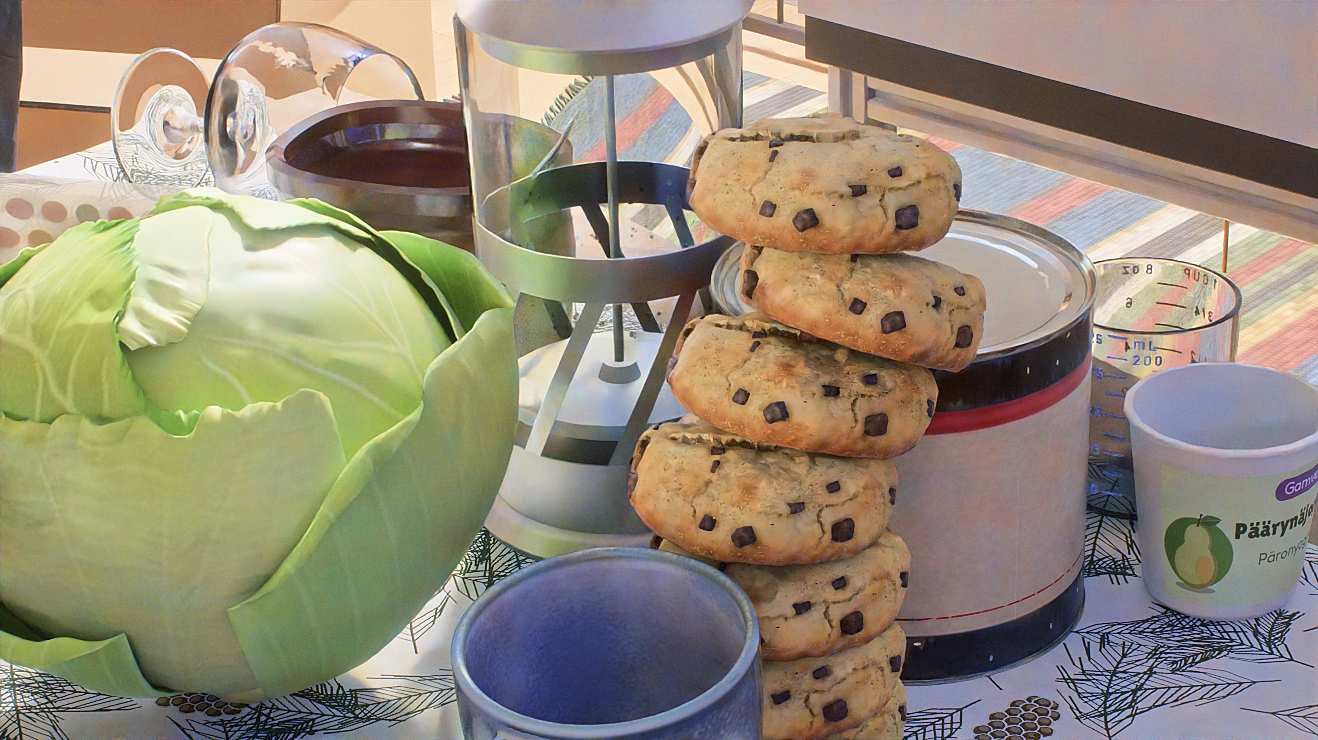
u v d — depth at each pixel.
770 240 0.860
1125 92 1.637
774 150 0.867
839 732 0.920
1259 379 1.046
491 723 0.830
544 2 1.001
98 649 0.899
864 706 0.918
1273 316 3.033
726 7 1.014
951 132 1.757
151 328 0.896
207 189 0.972
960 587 0.983
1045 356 0.962
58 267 0.927
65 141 2.548
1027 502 0.981
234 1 2.897
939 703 0.987
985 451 0.964
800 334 0.893
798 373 0.872
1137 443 1.016
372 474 0.886
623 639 0.903
